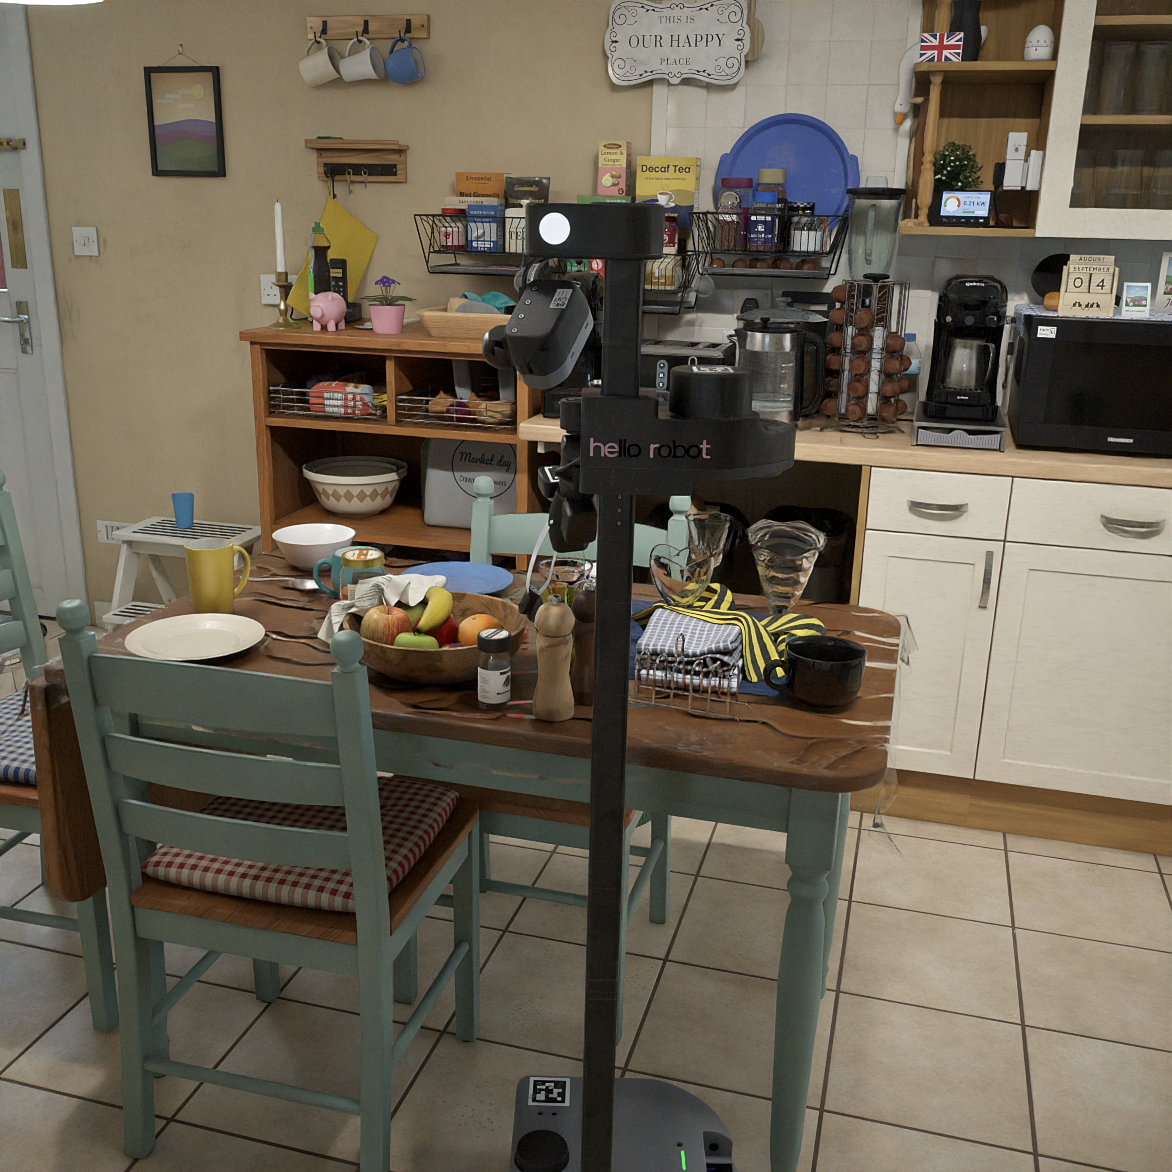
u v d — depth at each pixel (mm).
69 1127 1932
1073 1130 1973
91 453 3993
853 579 2791
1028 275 3071
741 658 1790
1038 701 2760
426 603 1918
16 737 2163
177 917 1752
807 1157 1904
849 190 2939
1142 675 2681
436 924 2497
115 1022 2164
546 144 3312
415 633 1760
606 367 1202
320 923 1694
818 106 3093
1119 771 2755
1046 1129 1974
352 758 1553
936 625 2774
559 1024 2201
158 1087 2023
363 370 3485
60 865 1892
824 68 3064
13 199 3807
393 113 3402
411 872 1828
